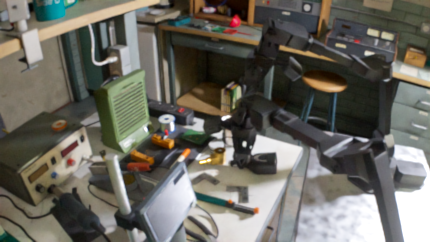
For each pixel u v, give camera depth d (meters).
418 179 1.059
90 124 1.006
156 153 0.901
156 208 0.437
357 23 1.966
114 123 0.847
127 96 0.867
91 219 0.565
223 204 0.776
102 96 0.800
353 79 2.535
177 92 2.733
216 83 2.986
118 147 0.898
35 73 2.268
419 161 1.216
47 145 0.698
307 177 1.065
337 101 2.686
